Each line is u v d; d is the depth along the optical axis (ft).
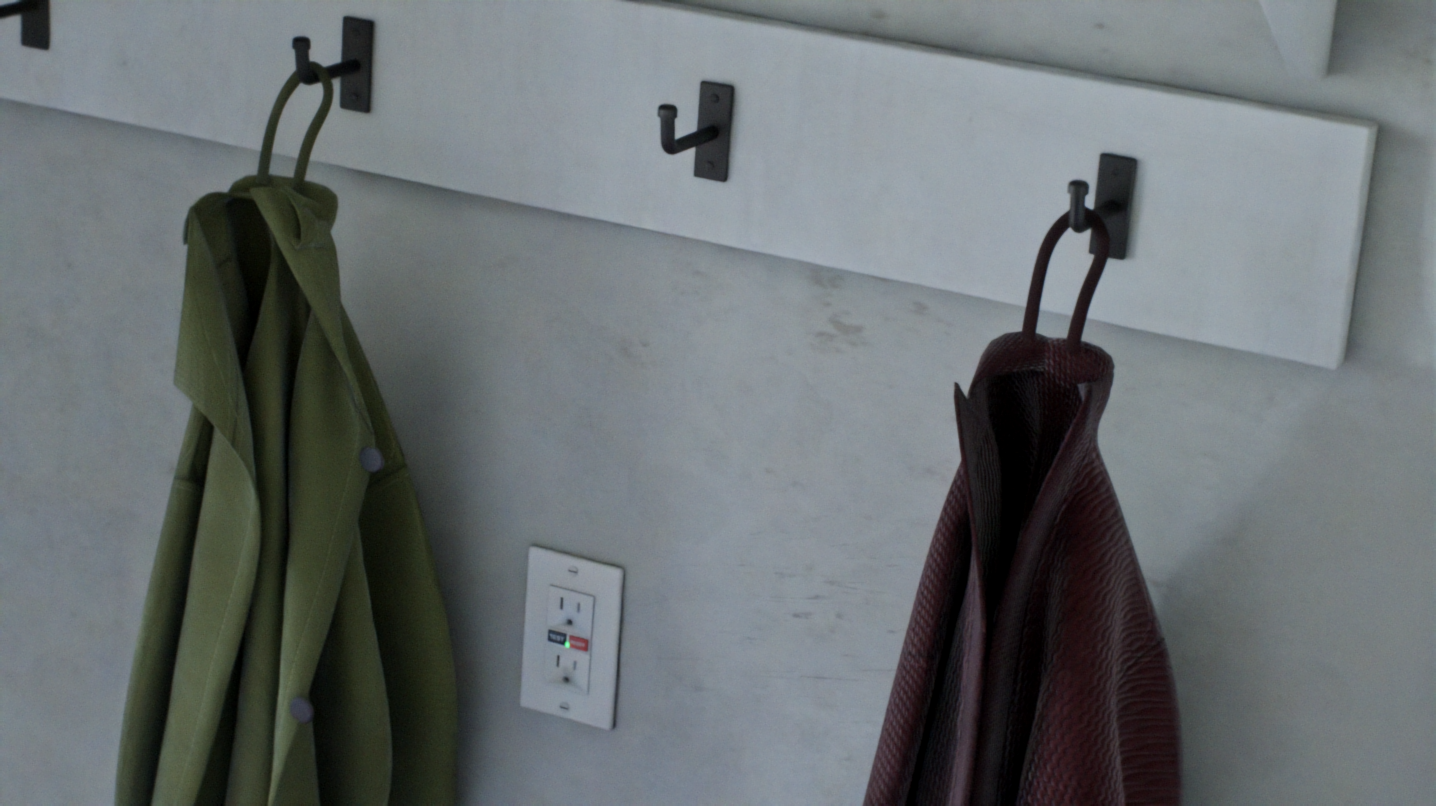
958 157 5.903
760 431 6.326
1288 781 5.992
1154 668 5.860
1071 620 5.629
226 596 6.403
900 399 6.163
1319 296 5.650
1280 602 5.906
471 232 6.521
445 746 6.762
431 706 6.723
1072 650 5.627
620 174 6.247
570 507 6.583
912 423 6.165
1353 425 5.751
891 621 6.300
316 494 6.365
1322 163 5.584
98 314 7.029
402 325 6.660
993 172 5.878
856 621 6.337
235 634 6.404
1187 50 5.714
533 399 6.556
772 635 6.436
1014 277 5.913
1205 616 5.983
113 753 7.343
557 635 6.649
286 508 6.517
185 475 6.446
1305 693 5.930
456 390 6.639
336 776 6.643
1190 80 5.726
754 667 6.475
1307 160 5.596
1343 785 5.942
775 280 6.223
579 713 6.684
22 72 6.869
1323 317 5.656
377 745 6.573
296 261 6.219
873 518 6.259
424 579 6.633
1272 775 6.004
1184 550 5.968
